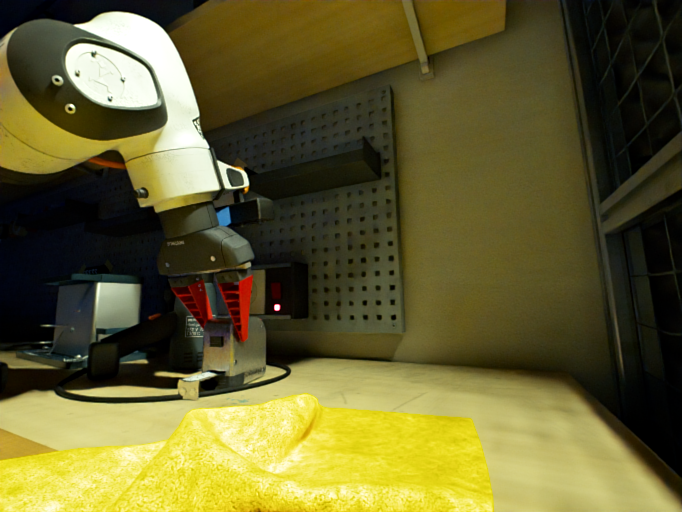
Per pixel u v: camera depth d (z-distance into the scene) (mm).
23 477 139
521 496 156
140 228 798
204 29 494
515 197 493
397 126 595
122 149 311
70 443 227
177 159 317
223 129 801
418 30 487
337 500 126
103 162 319
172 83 313
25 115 223
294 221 636
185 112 326
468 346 495
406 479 162
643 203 293
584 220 451
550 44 499
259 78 606
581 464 185
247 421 196
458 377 414
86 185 1008
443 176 546
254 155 707
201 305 398
